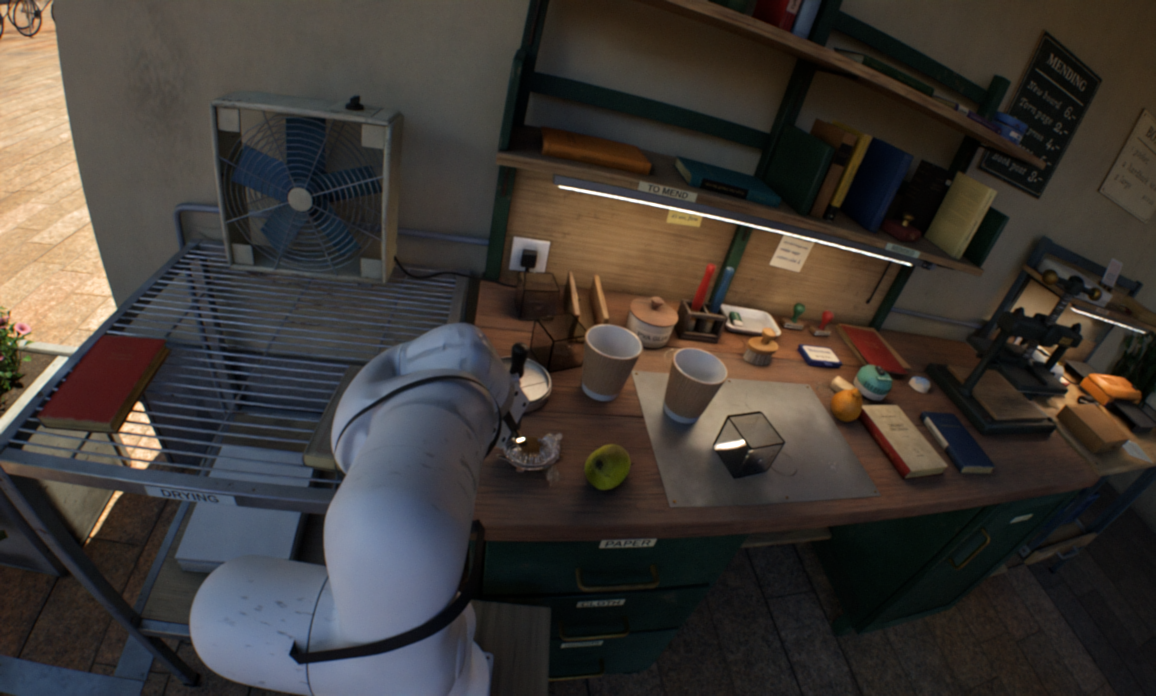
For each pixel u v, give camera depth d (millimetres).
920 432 1116
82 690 693
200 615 206
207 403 1154
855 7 979
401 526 214
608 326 899
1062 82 1179
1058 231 1552
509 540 649
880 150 1031
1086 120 1288
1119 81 1222
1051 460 1195
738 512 765
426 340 415
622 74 977
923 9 1005
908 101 928
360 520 209
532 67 868
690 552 812
